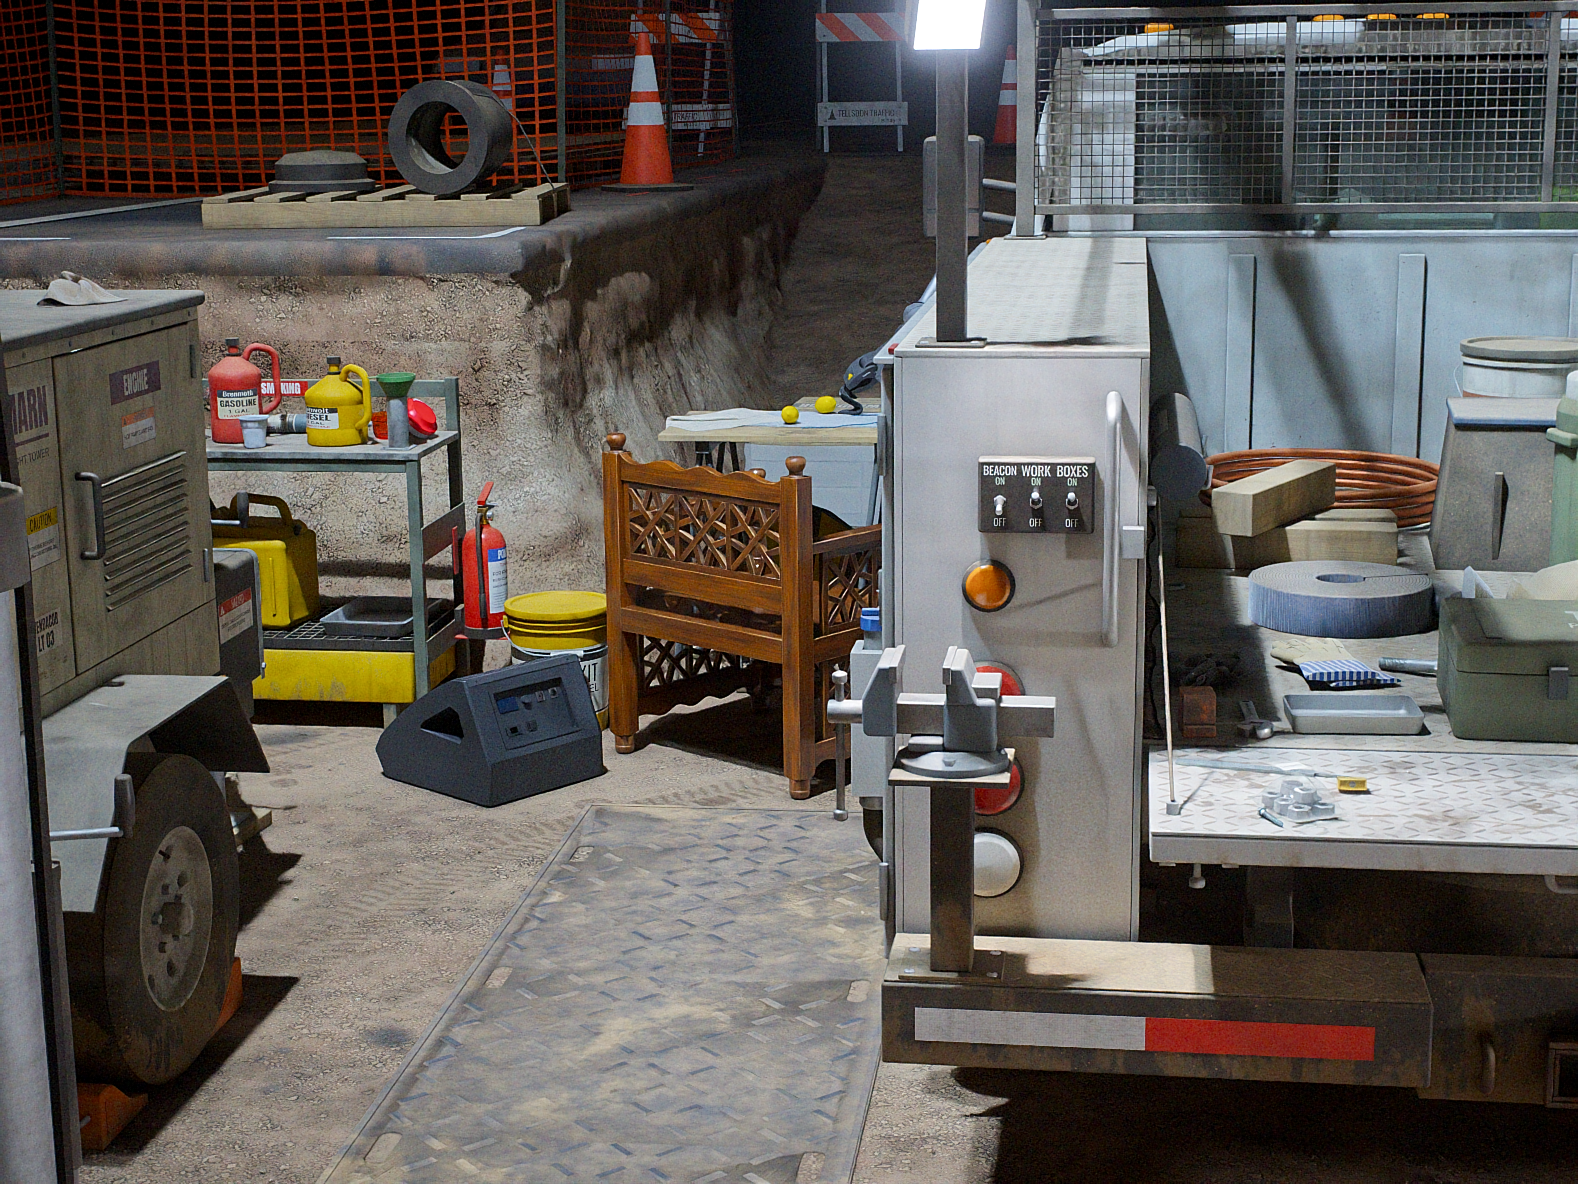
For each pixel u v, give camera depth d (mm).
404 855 5815
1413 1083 3373
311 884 5613
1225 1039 3398
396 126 8534
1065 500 3457
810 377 11726
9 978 1192
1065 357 3449
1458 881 3699
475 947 5188
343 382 6856
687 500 6354
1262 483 4811
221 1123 4325
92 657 4522
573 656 6439
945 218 3470
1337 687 3915
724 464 10047
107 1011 4209
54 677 4372
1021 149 5738
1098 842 3594
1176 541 4867
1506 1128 4241
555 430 7850
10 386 4181
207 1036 4601
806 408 9194
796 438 7087
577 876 5631
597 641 6811
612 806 6171
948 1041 3459
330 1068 4561
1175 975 3458
